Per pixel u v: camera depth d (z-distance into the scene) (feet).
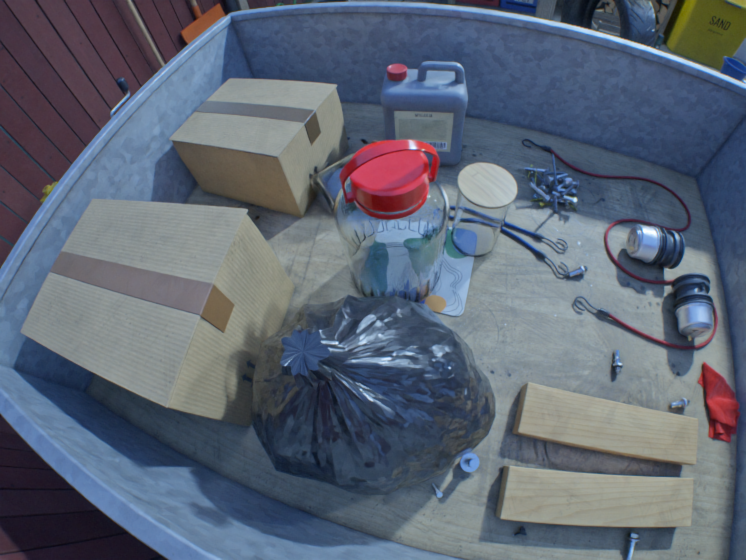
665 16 6.141
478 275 2.273
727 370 1.719
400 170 1.430
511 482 1.572
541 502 1.498
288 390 1.106
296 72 3.102
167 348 1.320
